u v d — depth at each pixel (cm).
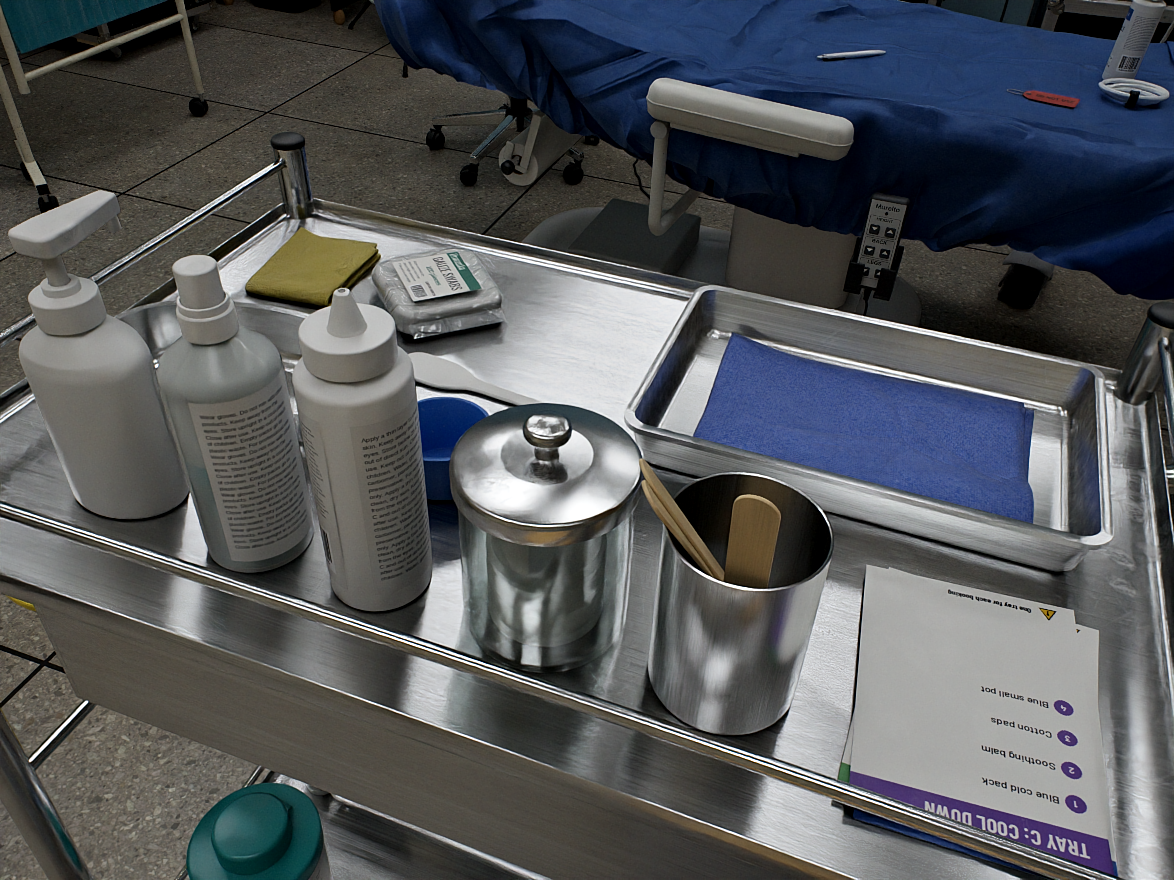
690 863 46.8
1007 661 48.9
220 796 134.5
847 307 223.4
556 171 295.3
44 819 72.0
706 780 43.7
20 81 252.8
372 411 42.6
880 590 52.2
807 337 69.5
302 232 79.2
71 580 51.5
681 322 66.6
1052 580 53.9
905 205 168.1
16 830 130.2
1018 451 61.5
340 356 41.2
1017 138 162.8
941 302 243.0
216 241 254.2
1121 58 179.8
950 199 177.3
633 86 181.7
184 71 347.5
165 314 66.0
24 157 261.6
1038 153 162.4
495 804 50.2
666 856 47.2
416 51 195.2
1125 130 165.2
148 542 53.8
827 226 189.8
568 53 183.7
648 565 53.7
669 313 74.0
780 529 45.7
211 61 356.4
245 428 46.5
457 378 66.0
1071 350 228.0
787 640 41.6
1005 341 230.1
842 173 181.8
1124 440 63.8
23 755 68.6
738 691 43.1
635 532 55.6
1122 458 62.4
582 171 287.5
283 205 83.4
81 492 54.6
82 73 341.5
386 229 82.7
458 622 50.1
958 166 170.0
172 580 51.7
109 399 50.0
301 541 53.0
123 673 56.5
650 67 179.7
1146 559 55.5
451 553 53.9
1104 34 243.4
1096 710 47.1
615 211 246.0
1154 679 49.0
